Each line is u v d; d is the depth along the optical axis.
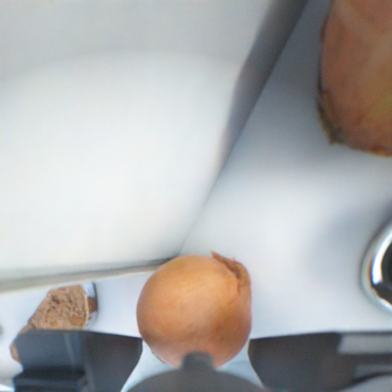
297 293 0.153
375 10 0.065
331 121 0.091
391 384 0.063
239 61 0.094
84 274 0.106
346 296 0.142
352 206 0.125
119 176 0.083
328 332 0.079
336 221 0.130
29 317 0.272
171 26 0.064
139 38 0.060
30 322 0.278
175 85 0.077
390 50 0.067
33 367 0.099
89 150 0.068
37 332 0.091
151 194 0.104
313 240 0.138
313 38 0.108
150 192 0.102
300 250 0.143
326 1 0.102
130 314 0.221
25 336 0.092
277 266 0.152
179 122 0.089
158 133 0.085
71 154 0.065
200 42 0.074
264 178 0.136
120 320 0.229
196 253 0.171
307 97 0.116
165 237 0.141
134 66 0.063
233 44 0.086
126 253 0.118
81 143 0.065
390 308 0.128
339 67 0.078
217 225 0.157
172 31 0.065
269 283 0.158
